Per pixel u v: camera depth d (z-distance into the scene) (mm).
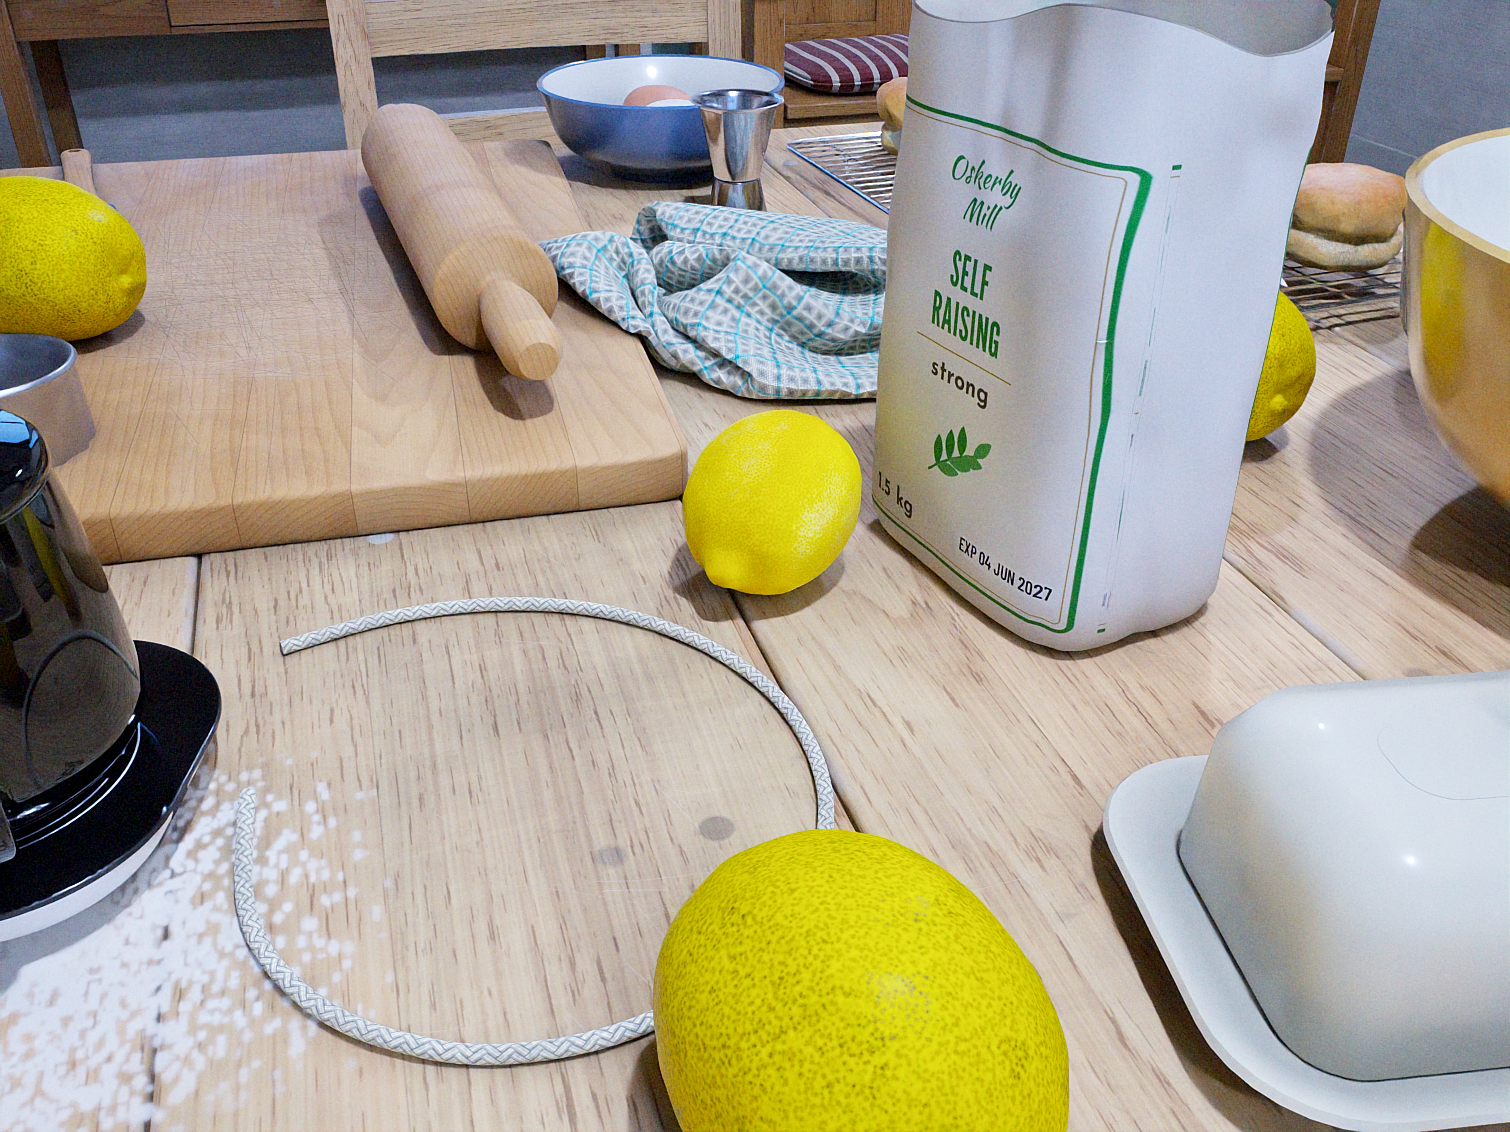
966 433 443
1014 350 409
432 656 445
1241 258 388
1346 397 624
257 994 325
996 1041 238
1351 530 518
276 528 500
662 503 535
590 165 960
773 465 445
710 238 713
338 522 505
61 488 337
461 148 721
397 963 333
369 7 1286
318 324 638
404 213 656
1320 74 368
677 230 725
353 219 778
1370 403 618
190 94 2676
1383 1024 288
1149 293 377
